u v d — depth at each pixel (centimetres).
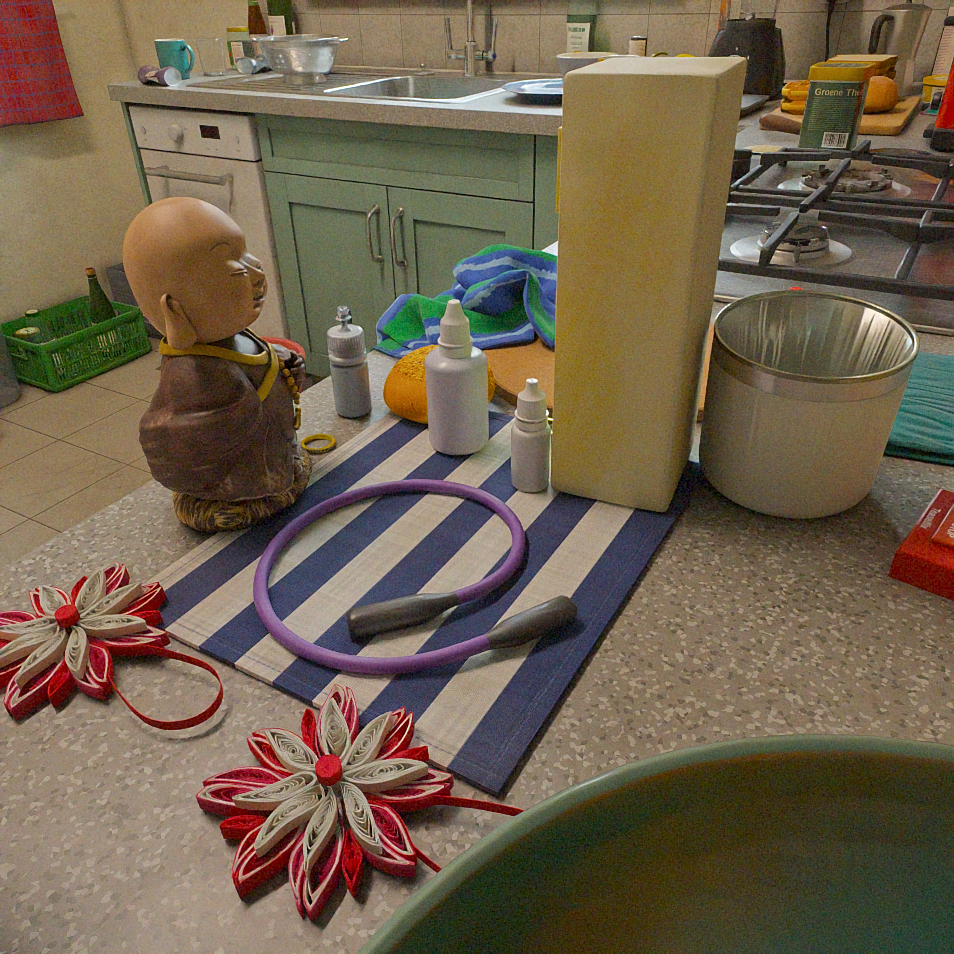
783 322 45.4
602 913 19.9
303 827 27.3
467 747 30.4
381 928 16.9
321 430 52.6
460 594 36.5
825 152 110.4
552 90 187.0
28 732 32.1
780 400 38.7
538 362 58.5
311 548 41.2
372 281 212.3
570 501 44.3
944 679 33.3
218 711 32.7
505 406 54.9
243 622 36.6
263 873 26.3
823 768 20.7
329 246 215.3
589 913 19.8
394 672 33.3
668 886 20.5
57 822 28.7
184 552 41.8
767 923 20.7
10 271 277.5
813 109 119.7
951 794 20.4
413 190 192.7
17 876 27.0
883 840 20.9
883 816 20.8
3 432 246.6
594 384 40.7
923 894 20.7
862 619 36.3
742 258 78.8
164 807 29.0
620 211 36.0
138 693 33.7
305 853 25.9
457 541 41.4
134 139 230.8
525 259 68.0
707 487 45.8
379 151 193.5
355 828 26.6
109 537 43.1
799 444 39.6
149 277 37.8
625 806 19.9
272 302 233.1
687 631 35.9
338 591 38.3
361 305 219.2
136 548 42.2
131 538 43.0
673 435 40.3
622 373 39.8
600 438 42.1
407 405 51.1
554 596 37.6
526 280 63.0
